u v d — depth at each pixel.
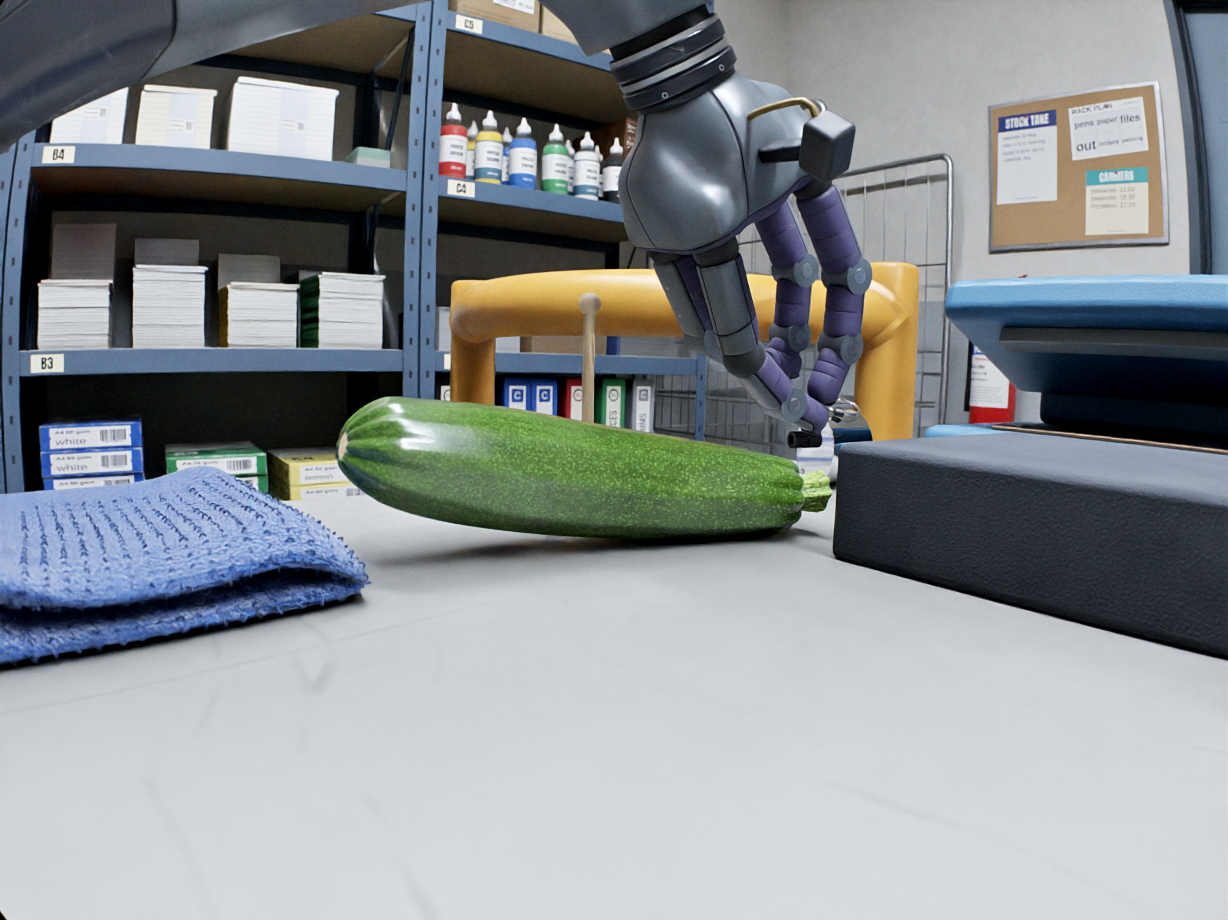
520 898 0.093
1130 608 0.191
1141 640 0.188
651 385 2.130
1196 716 0.138
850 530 0.274
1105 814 0.107
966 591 0.237
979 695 0.158
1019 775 0.123
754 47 2.830
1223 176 1.726
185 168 1.316
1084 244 2.027
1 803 0.091
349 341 1.598
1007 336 0.385
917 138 2.488
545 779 0.124
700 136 0.334
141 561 0.176
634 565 0.268
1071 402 0.452
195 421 1.817
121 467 1.349
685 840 0.108
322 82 1.894
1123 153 1.887
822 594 0.236
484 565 0.261
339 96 1.929
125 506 0.237
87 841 0.090
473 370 1.254
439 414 0.249
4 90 0.143
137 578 0.168
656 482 0.280
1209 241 1.774
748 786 0.123
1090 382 0.412
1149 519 0.186
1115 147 1.904
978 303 0.390
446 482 0.244
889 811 0.115
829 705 0.156
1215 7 1.588
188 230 1.745
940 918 0.087
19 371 1.172
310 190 1.704
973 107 2.294
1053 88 2.053
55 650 0.148
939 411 2.408
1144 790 0.113
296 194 1.740
